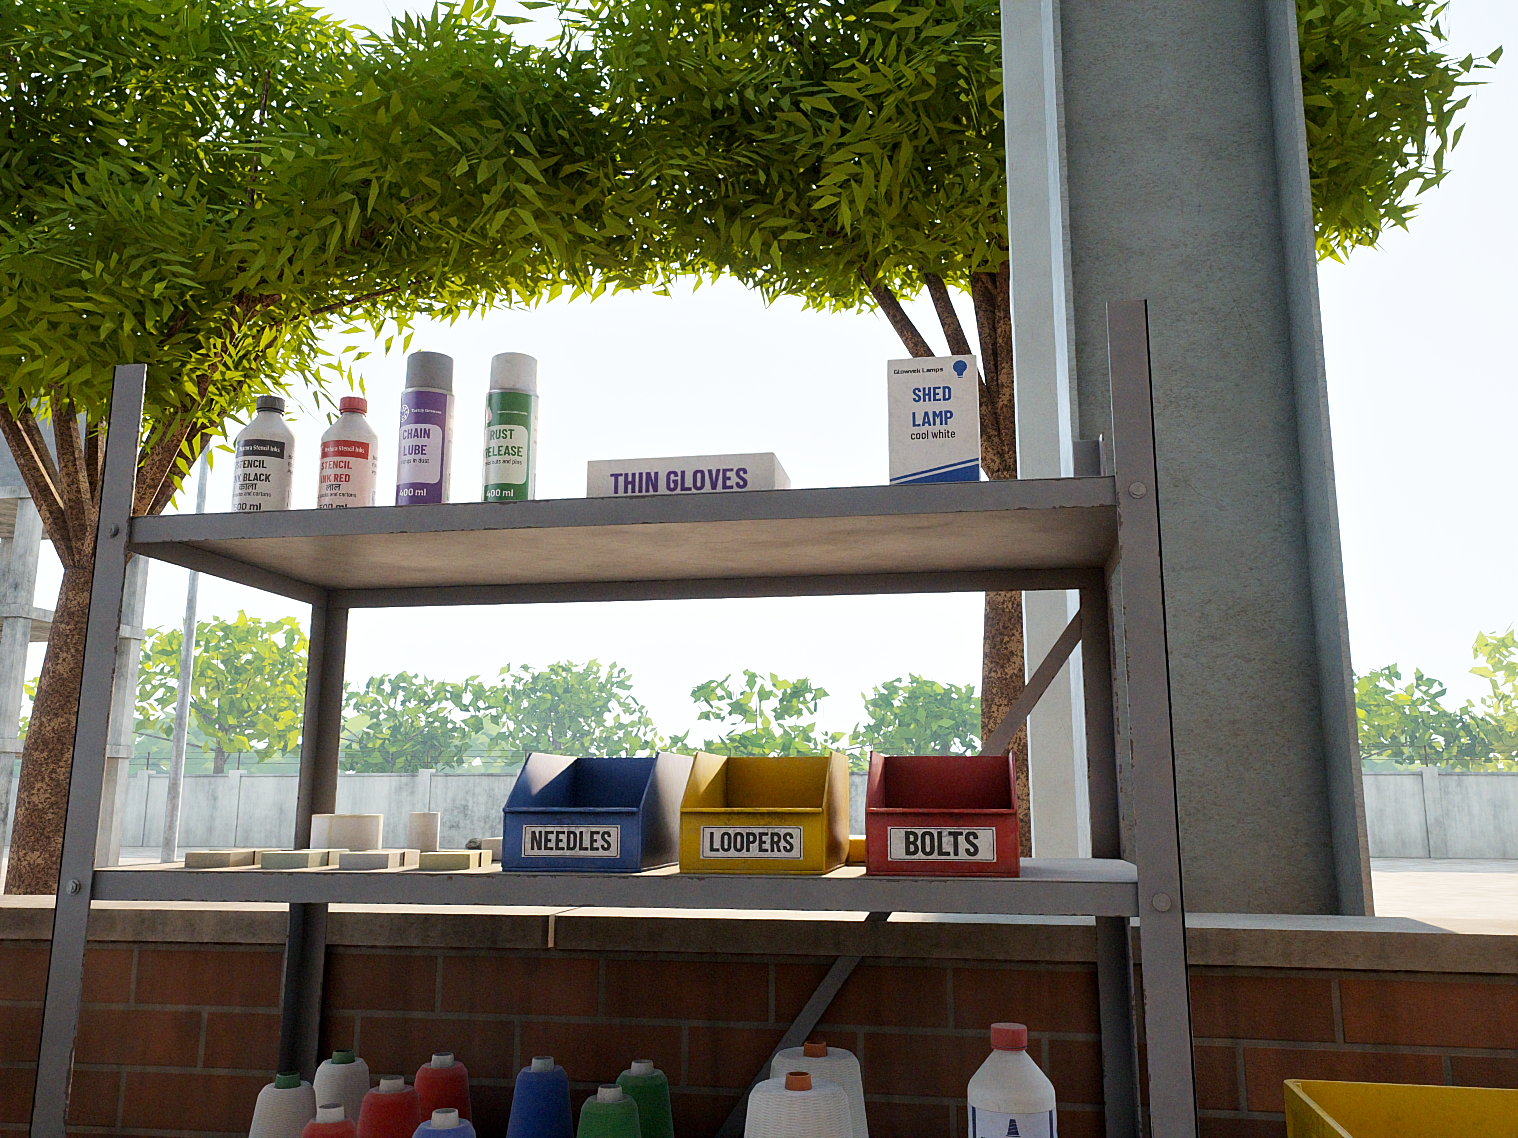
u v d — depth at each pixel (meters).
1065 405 2.235
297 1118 1.455
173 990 1.820
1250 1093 1.550
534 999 1.726
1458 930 1.568
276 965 1.800
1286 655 2.129
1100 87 2.383
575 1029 1.709
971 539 1.509
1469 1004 1.527
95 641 1.373
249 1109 1.767
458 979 1.750
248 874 1.296
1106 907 1.144
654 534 1.484
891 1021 1.639
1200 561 2.183
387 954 1.775
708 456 1.364
